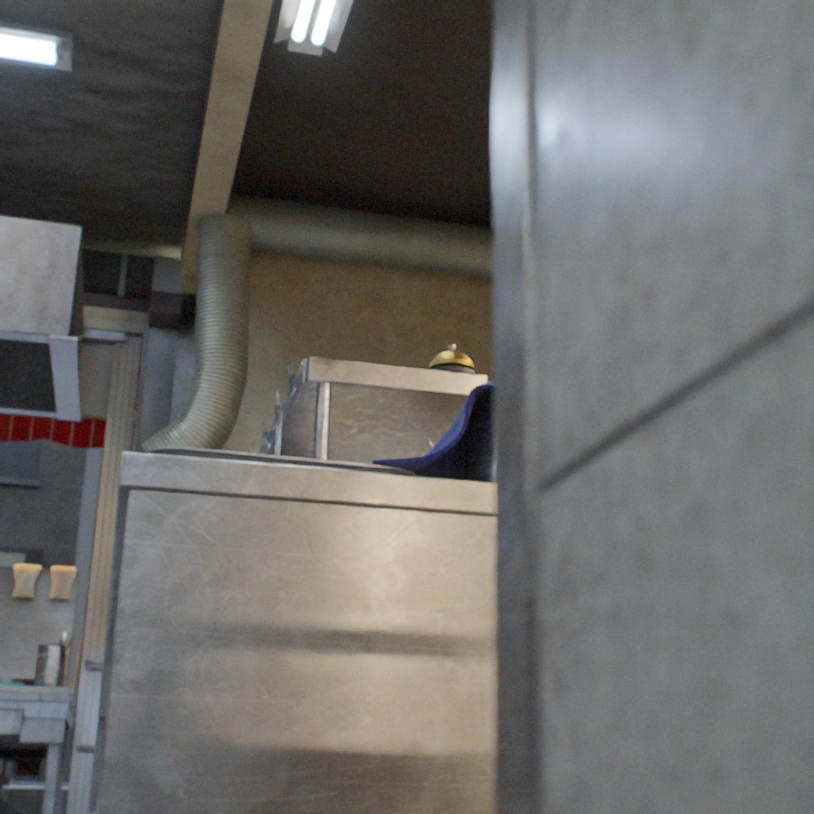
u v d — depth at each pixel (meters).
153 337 4.969
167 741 1.232
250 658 1.277
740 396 0.266
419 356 4.907
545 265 0.405
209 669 1.263
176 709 1.243
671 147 0.315
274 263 4.872
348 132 4.404
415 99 4.185
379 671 1.306
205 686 1.257
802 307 0.245
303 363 2.046
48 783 3.774
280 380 4.731
